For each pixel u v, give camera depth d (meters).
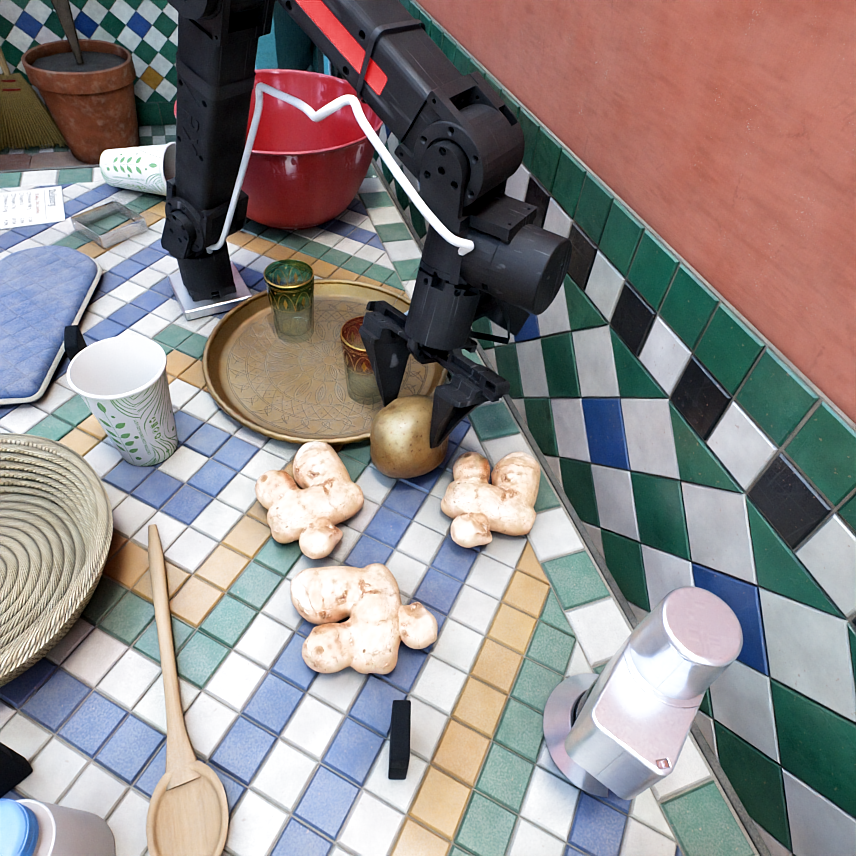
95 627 0.484
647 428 0.538
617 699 0.332
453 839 0.410
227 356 0.701
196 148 0.585
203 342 0.717
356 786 0.425
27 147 2.489
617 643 0.512
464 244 0.449
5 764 0.385
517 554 0.561
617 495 0.604
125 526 0.544
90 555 0.461
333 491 0.545
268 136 0.964
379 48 0.411
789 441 0.398
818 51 0.337
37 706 0.440
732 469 0.448
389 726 0.452
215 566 0.526
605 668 0.394
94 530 0.481
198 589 0.510
